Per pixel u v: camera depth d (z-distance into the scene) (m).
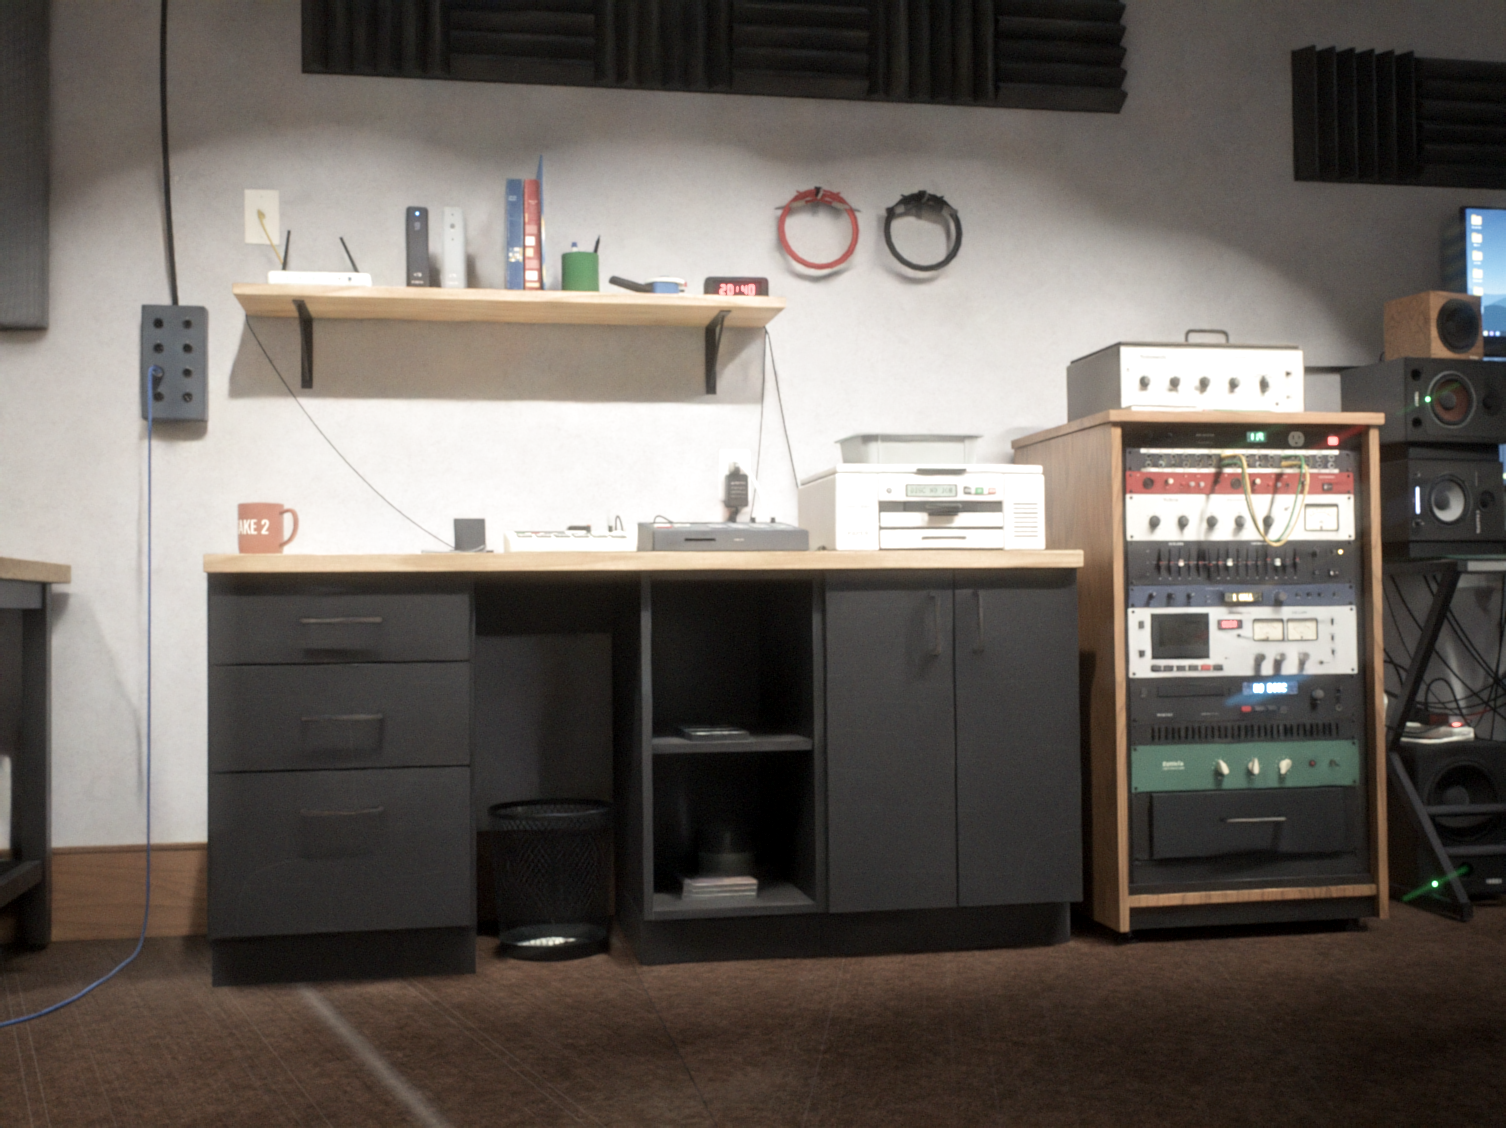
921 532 3.036
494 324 3.399
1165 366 3.207
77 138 3.253
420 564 2.778
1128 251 3.671
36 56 3.196
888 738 2.950
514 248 3.213
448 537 3.368
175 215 3.285
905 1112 2.053
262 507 2.837
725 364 3.489
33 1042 2.437
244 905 2.731
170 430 3.271
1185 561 3.098
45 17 3.218
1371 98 3.740
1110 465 3.053
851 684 2.940
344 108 3.354
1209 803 3.083
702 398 3.477
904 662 2.960
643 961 2.925
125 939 3.205
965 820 2.973
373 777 2.777
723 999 2.658
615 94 3.461
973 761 2.979
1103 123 3.669
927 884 2.956
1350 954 2.947
